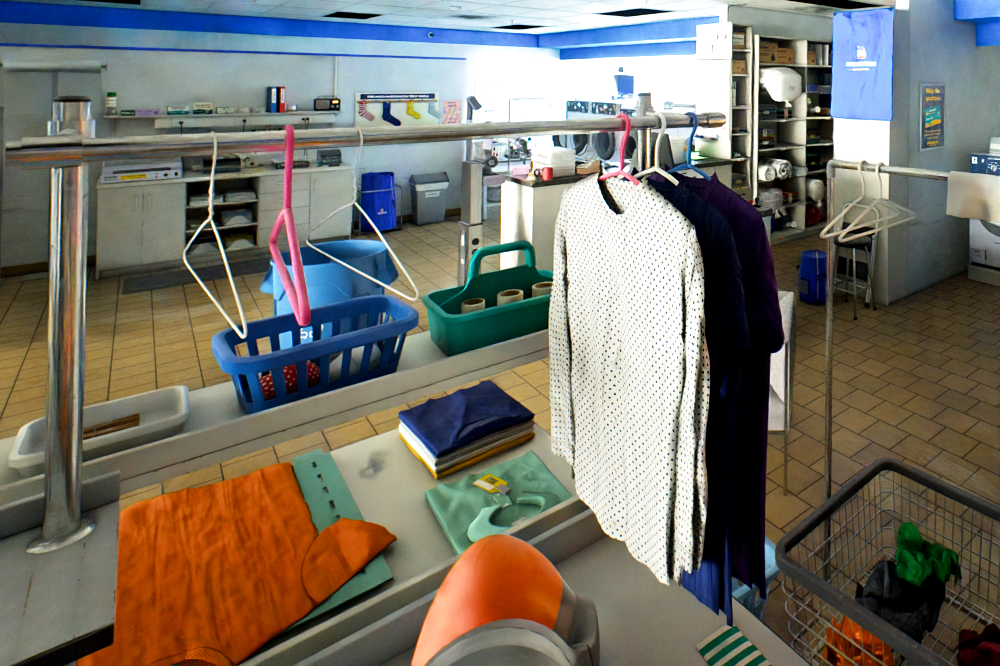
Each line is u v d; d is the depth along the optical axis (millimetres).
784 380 2883
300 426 1056
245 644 1090
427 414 1761
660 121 1155
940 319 5036
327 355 1132
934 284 5909
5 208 5833
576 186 1212
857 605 1483
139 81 6460
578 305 1202
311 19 9894
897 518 2732
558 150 5490
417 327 4765
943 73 6040
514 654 428
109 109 6186
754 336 1068
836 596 1509
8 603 695
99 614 682
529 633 464
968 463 3132
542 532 1357
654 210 1016
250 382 1061
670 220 987
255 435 1014
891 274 5371
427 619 562
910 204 5620
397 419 3481
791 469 3069
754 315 1072
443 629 539
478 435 1652
